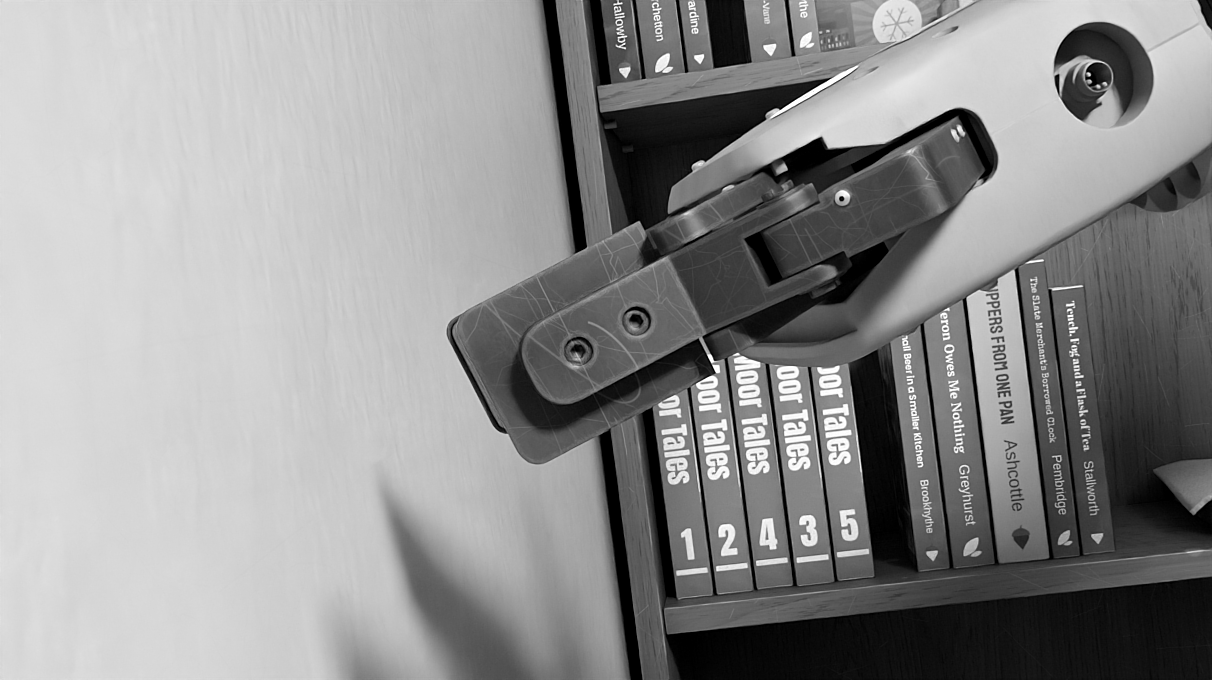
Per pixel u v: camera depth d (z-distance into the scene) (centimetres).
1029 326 98.7
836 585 100.0
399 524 44.6
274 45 38.1
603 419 27.9
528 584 65.9
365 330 43.5
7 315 22.6
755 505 101.9
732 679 122.3
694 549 102.0
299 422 36.2
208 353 30.8
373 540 41.5
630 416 27.9
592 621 86.0
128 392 26.6
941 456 100.1
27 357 23.1
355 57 46.4
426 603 46.7
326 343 39.4
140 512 26.5
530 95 87.9
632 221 118.3
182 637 27.6
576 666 77.4
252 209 34.7
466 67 66.7
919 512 100.6
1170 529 104.6
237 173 34.0
